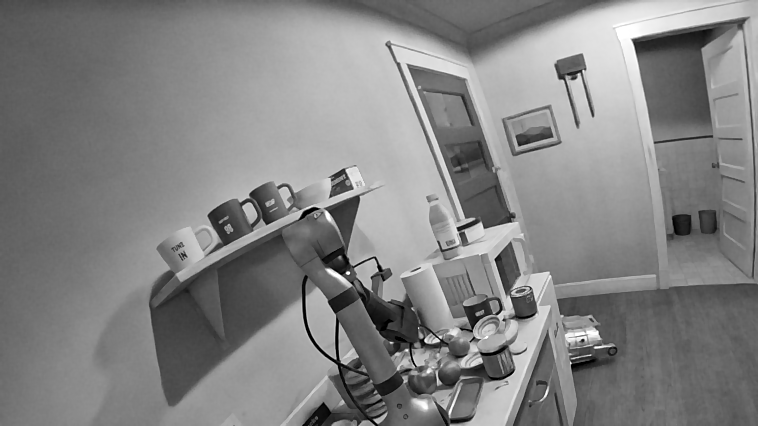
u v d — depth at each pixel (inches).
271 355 34.48
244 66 24.91
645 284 110.26
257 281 32.17
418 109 53.98
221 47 21.96
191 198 24.22
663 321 93.95
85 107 13.99
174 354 25.09
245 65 24.97
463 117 80.80
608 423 72.55
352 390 33.87
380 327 33.17
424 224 59.11
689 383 72.33
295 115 32.52
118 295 20.06
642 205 92.69
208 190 25.55
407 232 54.82
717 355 75.53
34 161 12.26
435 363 39.79
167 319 24.20
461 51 70.35
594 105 76.28
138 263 21.13
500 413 29.74
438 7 49.65
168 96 19.37
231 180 27.47
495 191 90.41
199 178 24.43
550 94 77.94
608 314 106.77
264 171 30.66
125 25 14.02
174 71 18.98
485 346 31.99
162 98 18.98
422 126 56.45
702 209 138.22
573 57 66.69
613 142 82.32
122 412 21.17
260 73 26.84
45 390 15.67
